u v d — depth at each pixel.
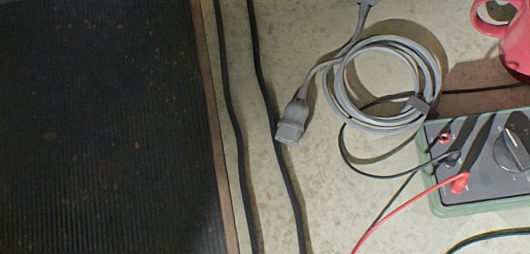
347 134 0.602
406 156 0.588
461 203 0.525
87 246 1.481
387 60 0.627
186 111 1.586
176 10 1.701
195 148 1.546
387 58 0.628
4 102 1.648
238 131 0.607
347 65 0.629
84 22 1.716
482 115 0.551
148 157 1.550
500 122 0.548
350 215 0.573
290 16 0.657
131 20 1.702
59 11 1.738
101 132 1.587
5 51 1.705
